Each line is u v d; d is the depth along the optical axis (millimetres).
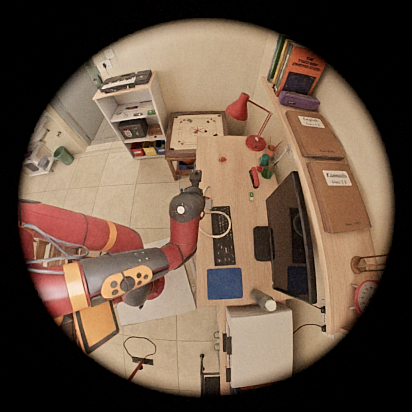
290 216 557
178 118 1566
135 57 993
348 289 312
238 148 1087
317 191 401
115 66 1032
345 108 415
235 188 967
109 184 1850
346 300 302
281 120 545
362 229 370
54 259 179
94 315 308
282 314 655
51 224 247
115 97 1323
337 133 483
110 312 372
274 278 661
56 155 1829
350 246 354
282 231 619
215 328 1277
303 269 446
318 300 596
